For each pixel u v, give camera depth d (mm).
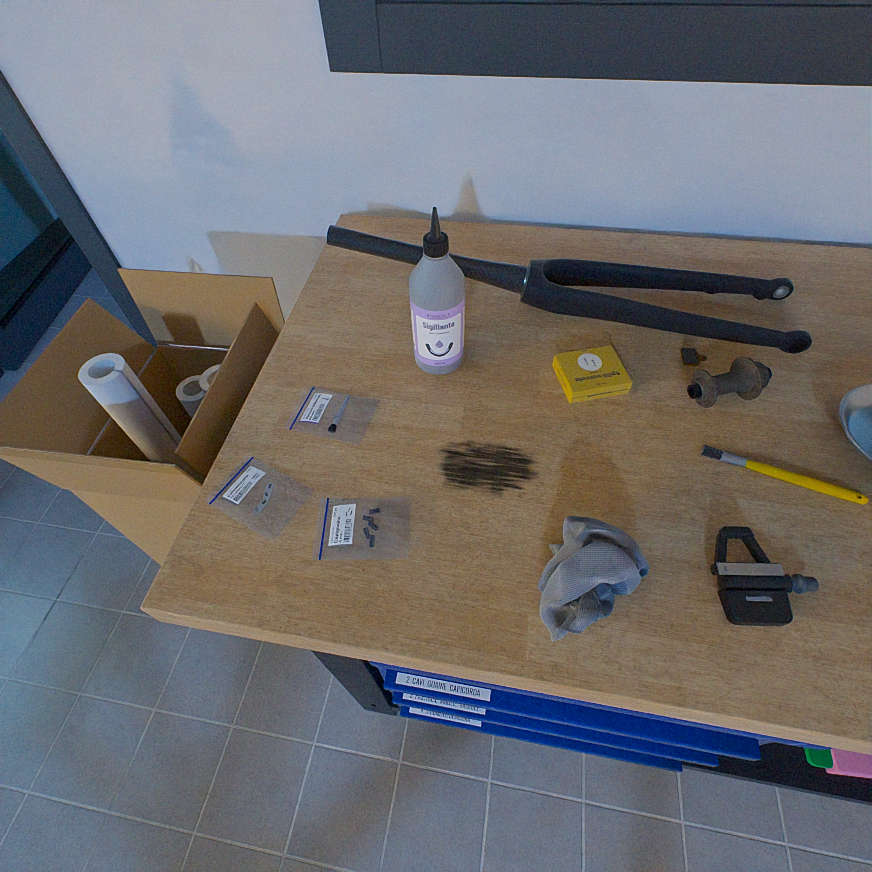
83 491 751
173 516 779
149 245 1137
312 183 948
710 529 545
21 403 725
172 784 1166
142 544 905
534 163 849
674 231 899
